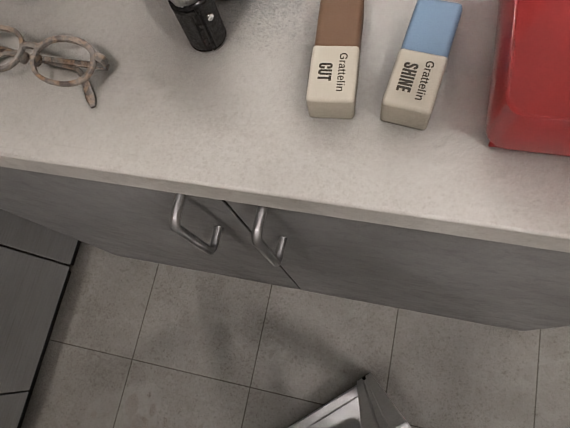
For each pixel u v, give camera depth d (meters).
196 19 0.328
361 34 0.338
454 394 1.080
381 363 1.124
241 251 0.722
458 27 0.340
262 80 0.353
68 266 1.211
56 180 0.506
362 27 0.343
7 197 0.678
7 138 0.376
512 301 0.662
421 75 0.304
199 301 1.239
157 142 0.353
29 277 1.077
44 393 1.236
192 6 0.320
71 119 0.371
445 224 0.310
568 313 0.664
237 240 0.637
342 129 0.331
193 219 0.560
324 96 0.311
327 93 0.311
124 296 1.277
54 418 1.212
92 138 0.363
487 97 0.321
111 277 1.299
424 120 0.306
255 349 1.181
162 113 0.359
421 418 1.077
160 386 1.192
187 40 0.375
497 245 0.404
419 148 0.318
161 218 0.594
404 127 0.324
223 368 1.180
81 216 0.708
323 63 0.318
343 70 0.314
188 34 0.347
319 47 0.323
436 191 0.308
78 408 1.210
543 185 0.298
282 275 0.907
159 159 0.348
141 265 1.295
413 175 0.314
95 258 1.323
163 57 0.374
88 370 1.234
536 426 1.036
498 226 0.296
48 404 1.225
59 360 1.255
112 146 0.358
